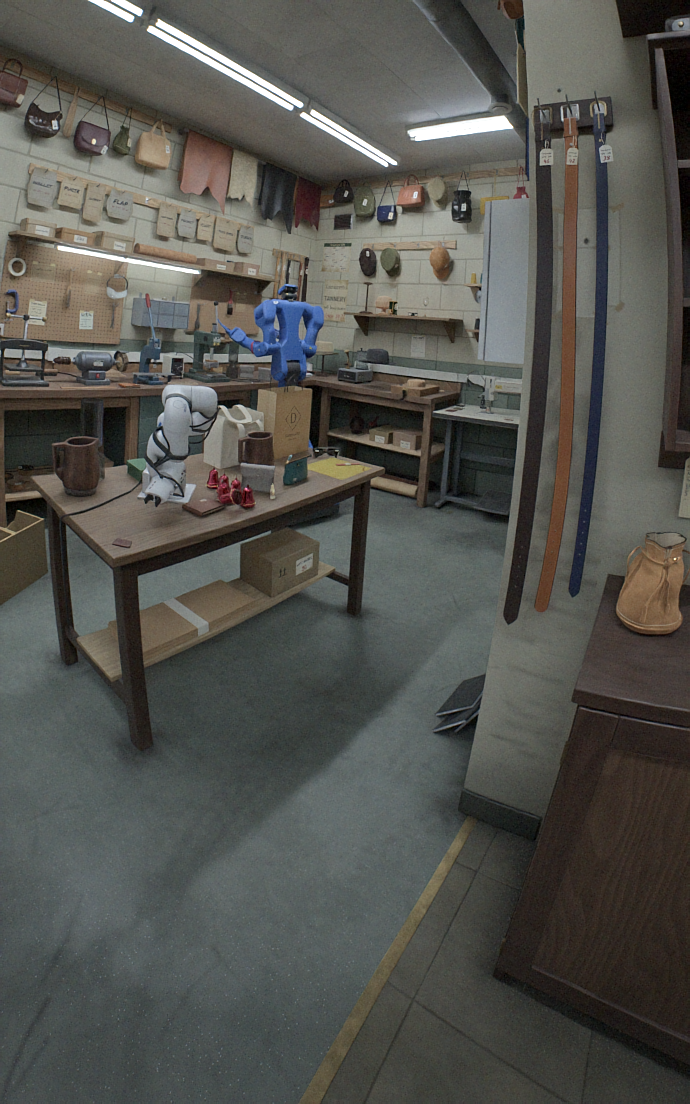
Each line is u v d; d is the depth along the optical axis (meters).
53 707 0.934
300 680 1.359
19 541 1.532
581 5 1.052
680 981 0.232
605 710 0.453
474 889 0.557
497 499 3.196
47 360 2.606
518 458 0.970
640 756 0.405
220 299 3.882
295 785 0.868
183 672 1.288
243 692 1.246
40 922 0.341
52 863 0.465
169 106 3.293
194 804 0.739
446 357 4.023
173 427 1.219
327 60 2.619
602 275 0.896
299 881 0.566
